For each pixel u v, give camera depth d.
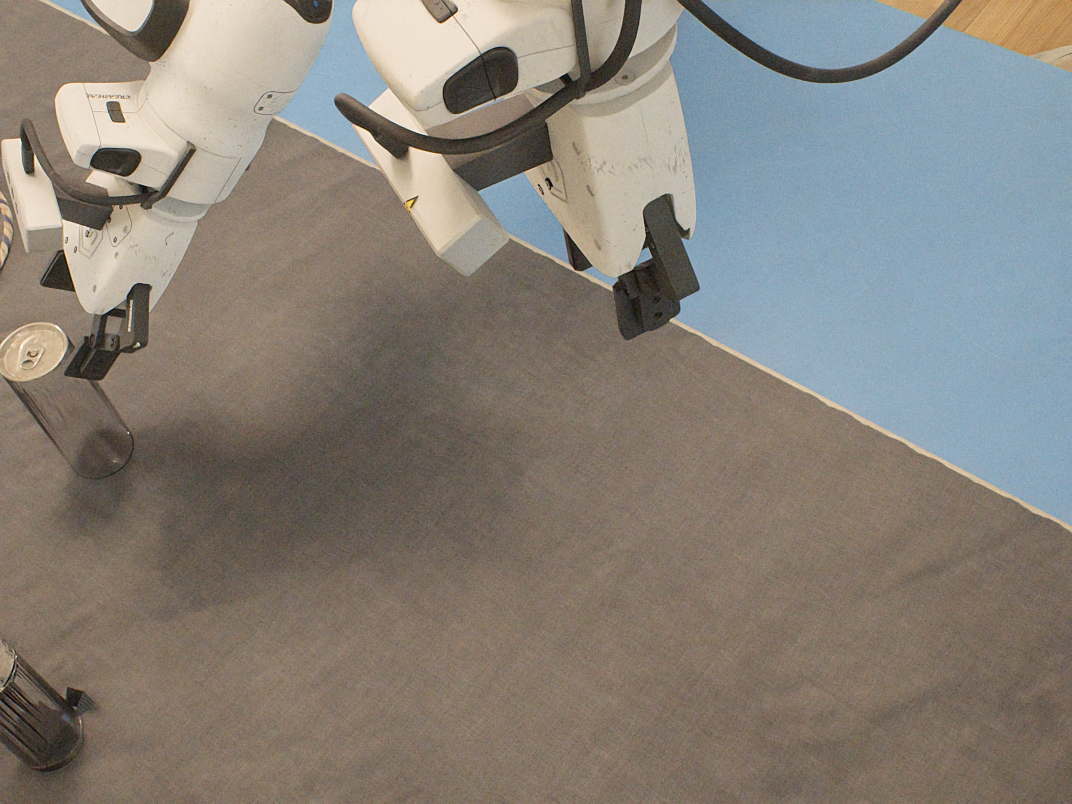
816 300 1.301
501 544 1.212
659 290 0.695
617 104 0.615
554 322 1.328
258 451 1.297
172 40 1.019
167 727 1.166
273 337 1.365
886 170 1.369
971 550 1.150
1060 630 1.105
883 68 0.686
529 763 1.107
